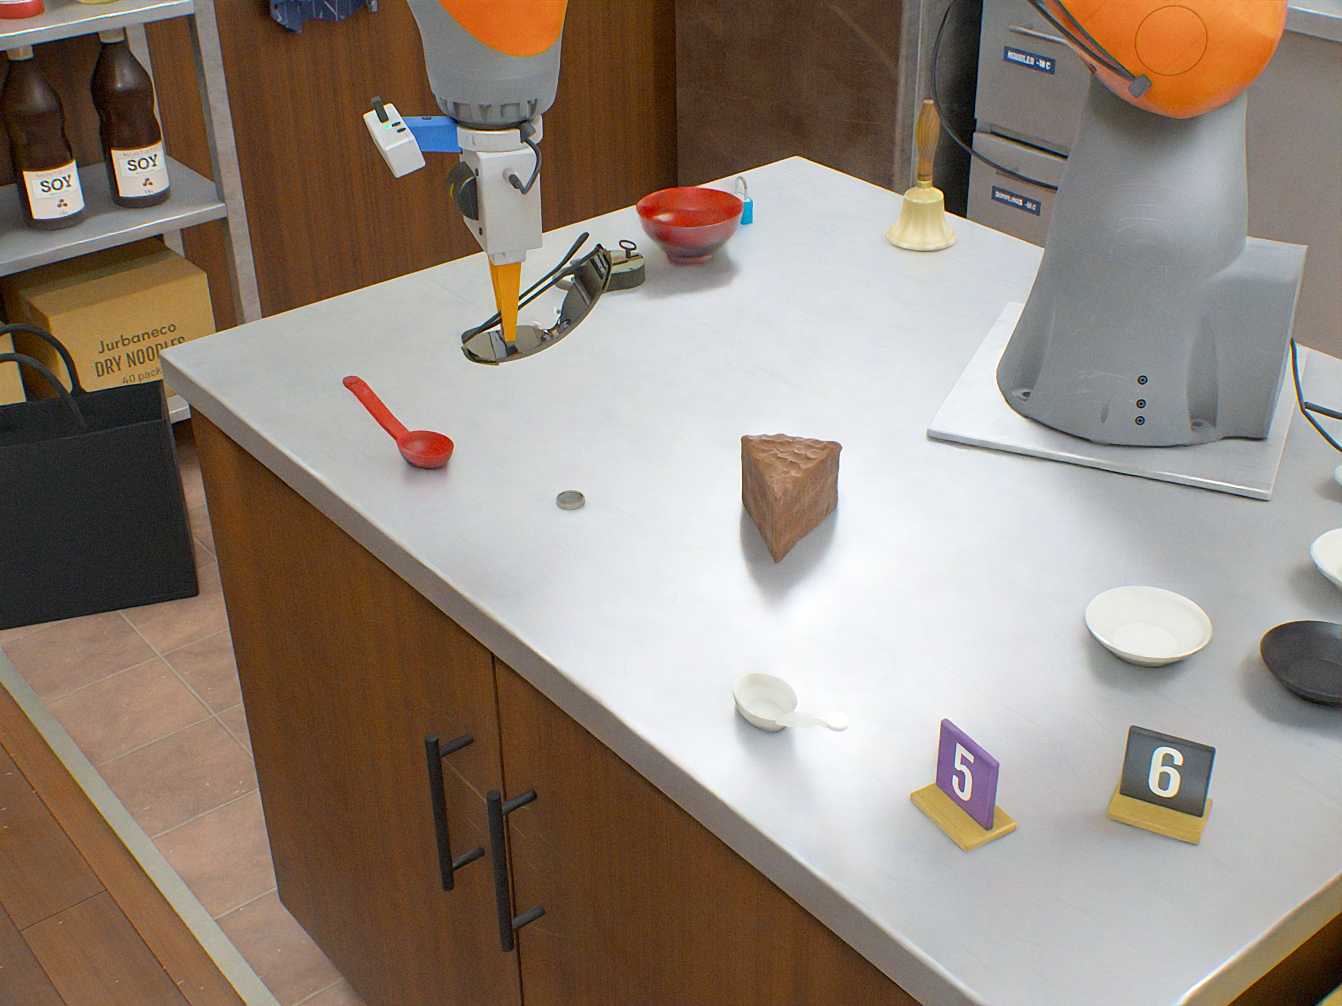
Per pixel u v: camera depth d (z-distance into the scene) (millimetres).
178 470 2865
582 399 1602
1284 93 2850
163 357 1706
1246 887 1030
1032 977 970
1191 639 1229
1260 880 1035
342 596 1560
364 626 1541
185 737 2528
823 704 1192
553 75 1280
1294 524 1387
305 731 1778
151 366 3090
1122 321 1457
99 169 3161
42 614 2786
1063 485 1448
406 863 1666
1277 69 2845
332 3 3359
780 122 3643
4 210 2985
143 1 2801
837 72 3451
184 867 2286
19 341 3131
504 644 1294
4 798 2415
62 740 2522
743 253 1903
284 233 3514
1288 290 1433
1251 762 1130
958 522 1399
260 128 3385
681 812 1180
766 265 1872
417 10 1242
